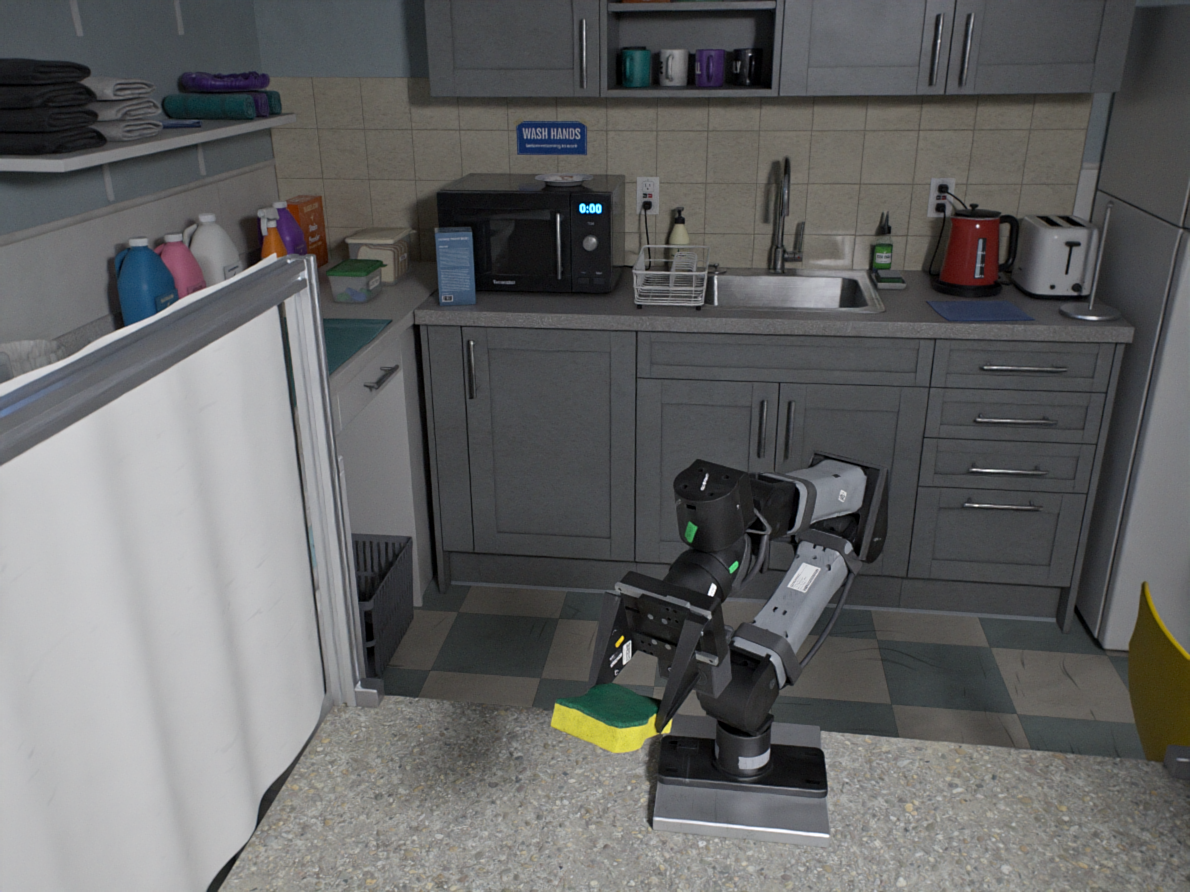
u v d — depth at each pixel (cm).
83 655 84.2
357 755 125.0
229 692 106.9
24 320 222.7
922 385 277.4
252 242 325.1
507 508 308.9
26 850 77.7
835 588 122.6
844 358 278.3
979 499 287.2
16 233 218.5
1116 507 278.2
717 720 117.0
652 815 115.1
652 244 331.2
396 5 314.9
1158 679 157.6
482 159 328.5
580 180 293.9
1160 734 159.3
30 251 223.8
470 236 282.5
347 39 320.5
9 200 217.0
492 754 124.8
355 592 197.0
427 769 122.5
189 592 98.7
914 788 118.9
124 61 255.1
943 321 268.2
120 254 239.9
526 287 297.0
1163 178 258.3
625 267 331.7
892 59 272.6
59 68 199.6
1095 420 274.8
